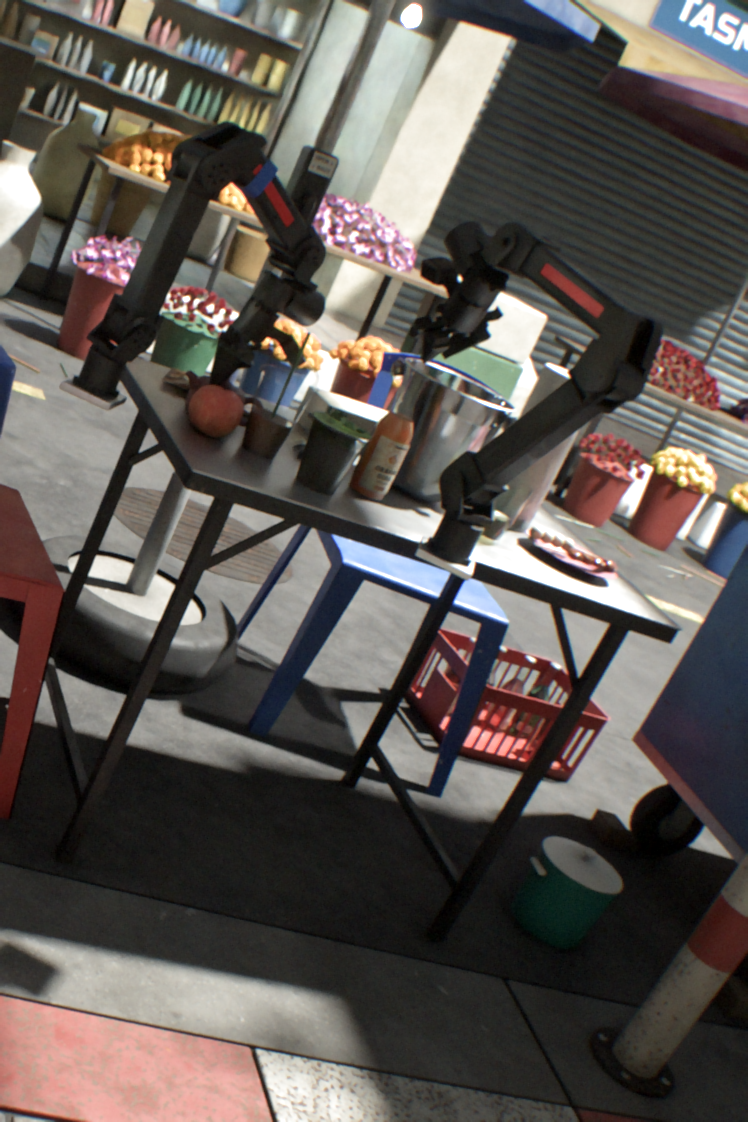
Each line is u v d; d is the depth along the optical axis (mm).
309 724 3095
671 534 6397
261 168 1950
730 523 6347
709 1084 2302
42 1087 1763
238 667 3246
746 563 2875
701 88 6035
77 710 2759
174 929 2189
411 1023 2174
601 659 2171
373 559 2892
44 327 5865
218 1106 1843
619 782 3463
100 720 2755
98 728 2721
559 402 1756
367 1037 2100
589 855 2547
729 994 2552
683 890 3003
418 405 2144
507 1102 2066
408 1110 1970
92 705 2802
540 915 2558
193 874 2358
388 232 6269
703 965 2139
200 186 1915
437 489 2194
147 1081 1841
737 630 2853
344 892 2478
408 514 2118
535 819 3065
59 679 2856
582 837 3068
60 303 6474
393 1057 2076
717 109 5853
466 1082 2078
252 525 4317
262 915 2315
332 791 2831
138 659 2876
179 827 2484
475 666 2888
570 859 2546
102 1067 1837
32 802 2388
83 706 2784
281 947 2247
